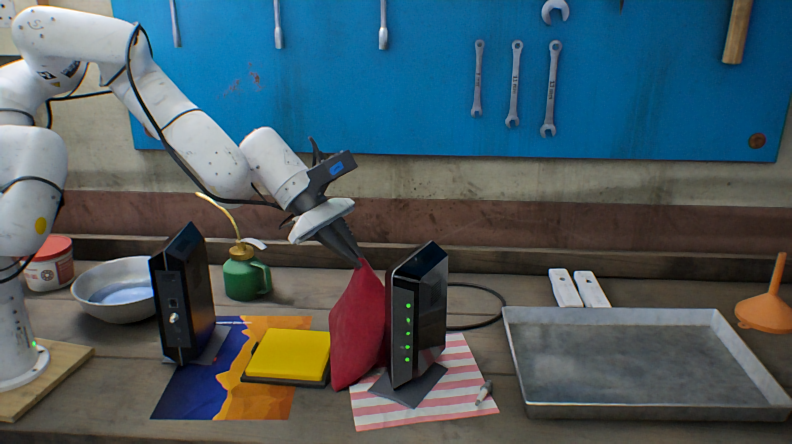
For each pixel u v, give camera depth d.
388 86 1.294
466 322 1.246
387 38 1.238
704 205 1.359
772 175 1.323
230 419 0.996
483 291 1.355
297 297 1.334
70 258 1.376
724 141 1.286
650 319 1.230
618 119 1.285
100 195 1.453
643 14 1.207
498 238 1.421
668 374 1.093
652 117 1.278
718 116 1.268
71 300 1.331
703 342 1.179
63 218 1.483
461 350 1.160
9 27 1.272
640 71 1.247
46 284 1.348
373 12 1.242
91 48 1.006
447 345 1.175
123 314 1.194
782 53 1.215
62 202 1.038
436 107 1.303
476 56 1.244
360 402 1.031
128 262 1.345
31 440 0.986
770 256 1.366
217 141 1.014
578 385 1.067
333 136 1.342
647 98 1.265
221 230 1.464
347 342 1.068
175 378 1.089
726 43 1.197
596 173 1.349
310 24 1.259
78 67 1.087
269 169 1.067
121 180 1.435
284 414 1.006
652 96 1.263
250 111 1.335
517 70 1.247
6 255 0.963
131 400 1.038
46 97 1.096
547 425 0.983
